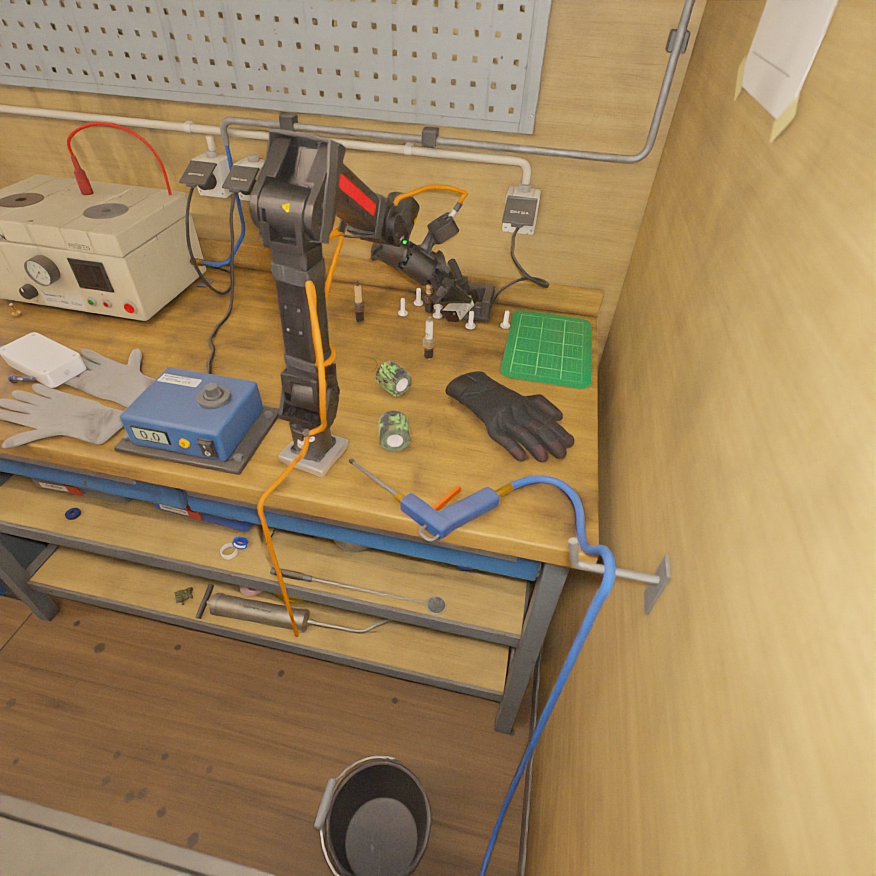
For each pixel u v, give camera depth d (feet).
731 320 1.723
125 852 1.490
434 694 4.816
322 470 2.770
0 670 4.840
